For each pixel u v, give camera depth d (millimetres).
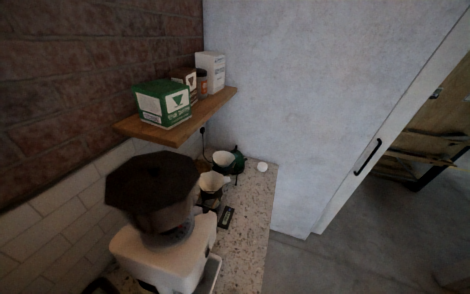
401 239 1934
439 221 2203
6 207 382
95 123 511
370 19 761
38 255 455
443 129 2056
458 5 690
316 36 838
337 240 1830
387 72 845
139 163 382
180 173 371
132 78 594
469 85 1797
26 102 372
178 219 373
